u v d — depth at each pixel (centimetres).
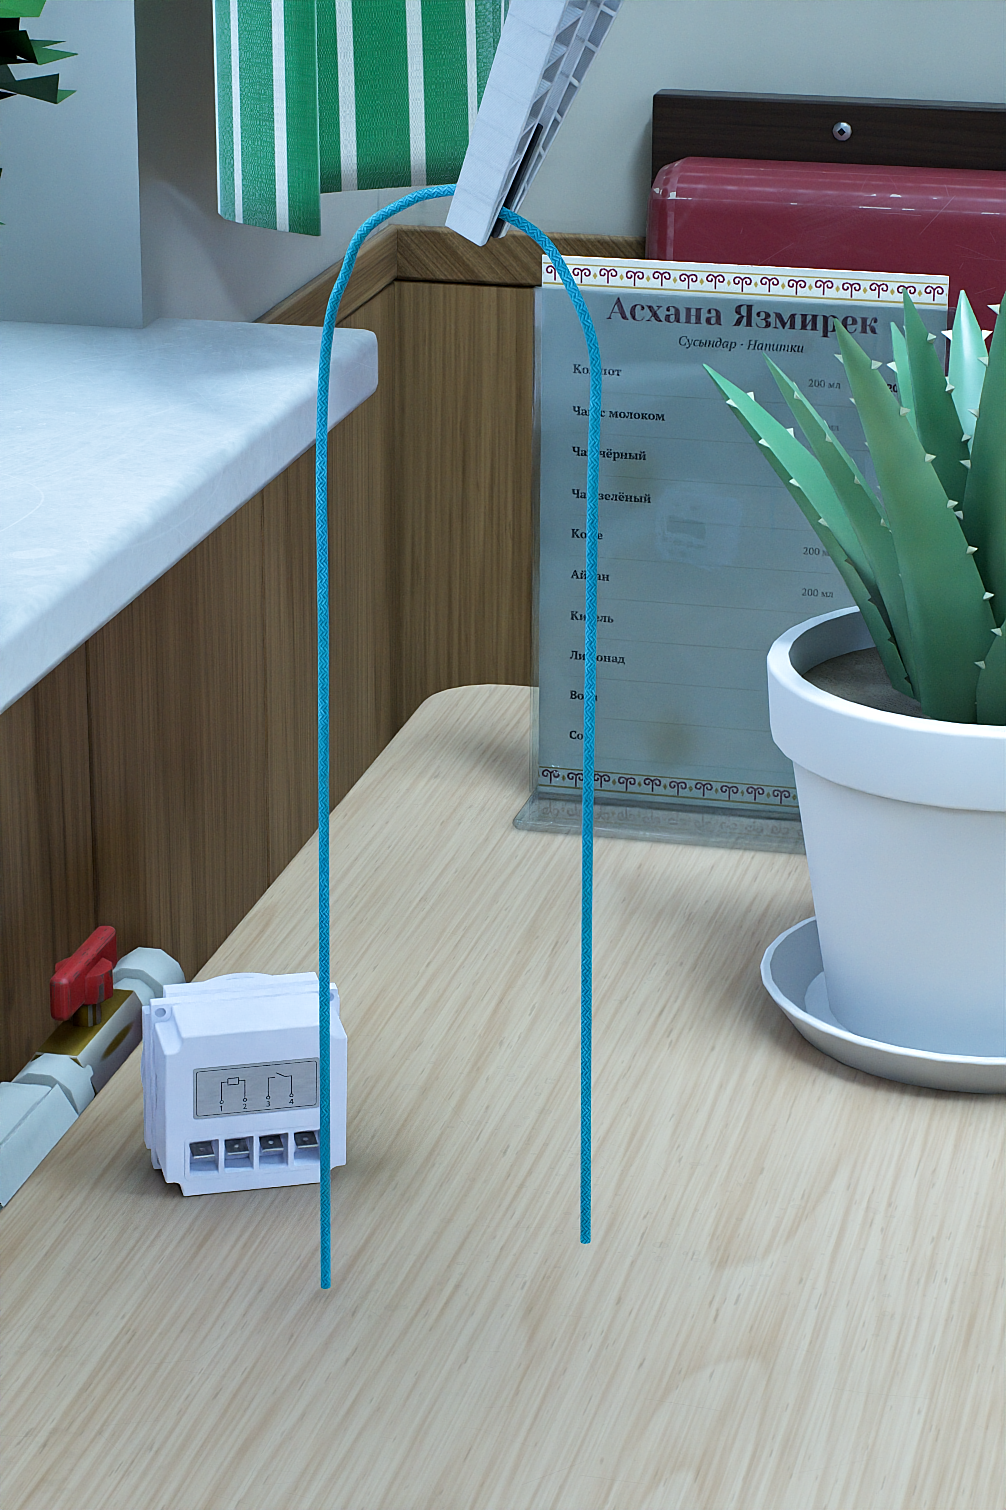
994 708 117.8
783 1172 113.6
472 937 131.5
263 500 182.4
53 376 155.5
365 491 200.8
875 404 111.4
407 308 203.4
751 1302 105.6
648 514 140.1
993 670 117.0
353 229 196.1
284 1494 95.5
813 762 118.0
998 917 117.4
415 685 210.4
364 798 145.1
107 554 131.5
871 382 110.9
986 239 187.7
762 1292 106.2
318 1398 100.3
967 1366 102.1
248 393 152.8
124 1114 117.4
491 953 130.1
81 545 131.4
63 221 163.3
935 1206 111.4
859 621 126.0
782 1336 103.7
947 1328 104.2
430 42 149.5
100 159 162.0
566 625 142.3
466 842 140.6
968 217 187.8
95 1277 106.9
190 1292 106.0
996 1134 116.2
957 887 117.1
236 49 141.8
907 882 117.8
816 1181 113.0
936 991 119.2
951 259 188.4
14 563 129.2
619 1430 98.7
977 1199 111.9
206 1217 110.5
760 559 139.6
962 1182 113.0
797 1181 113.0
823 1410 99.8
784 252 190.3
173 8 164.6
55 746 155.9
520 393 203.5
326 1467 96.8
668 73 196.5
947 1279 107.0
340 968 128.8
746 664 141.1
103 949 138.7
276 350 160.2
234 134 143.0
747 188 190.3
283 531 186.2
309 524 190.6
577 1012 125.2
